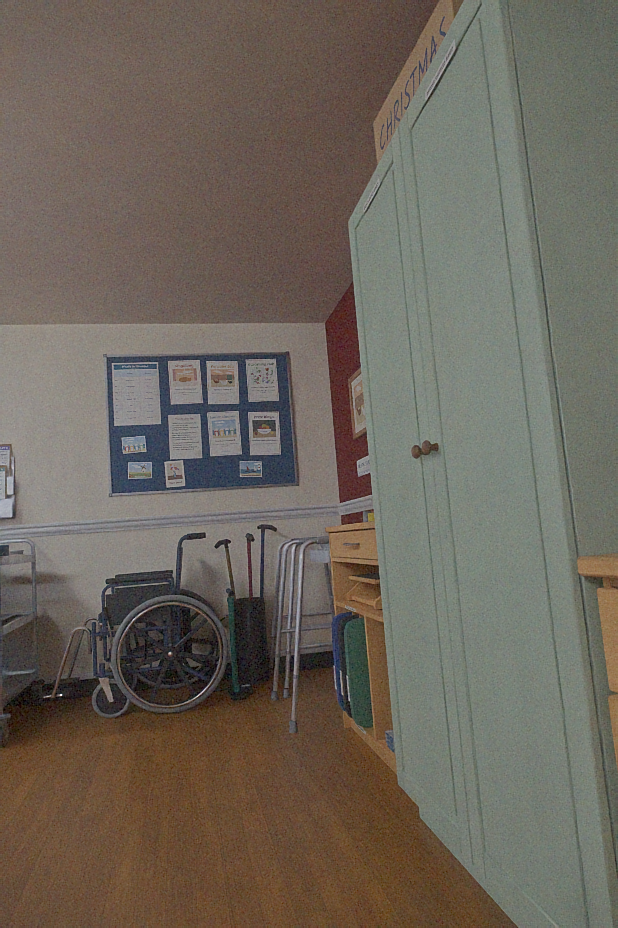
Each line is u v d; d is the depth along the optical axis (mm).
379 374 1872
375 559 2268
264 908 1486
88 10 1749
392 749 2233
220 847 1800
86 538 3967
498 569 1232
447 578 1465
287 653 3469
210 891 1577
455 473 1399
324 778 2252
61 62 1926
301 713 3103
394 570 1829
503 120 1129
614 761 974
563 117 1116
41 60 1912
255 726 2945
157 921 1467
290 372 4378
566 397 1042
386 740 2291
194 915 1480
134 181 2578
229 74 2029
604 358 1067
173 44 1890
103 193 2647
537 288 1061
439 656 1539
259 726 2941
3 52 1871
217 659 3367
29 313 3885
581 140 1117
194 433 4176
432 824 1795
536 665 1117
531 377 1083
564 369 1049
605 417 1052
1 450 3926
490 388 1227
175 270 3438
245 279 3627
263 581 3963
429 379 1508
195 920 1460
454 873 1573
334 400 4326
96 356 4128
